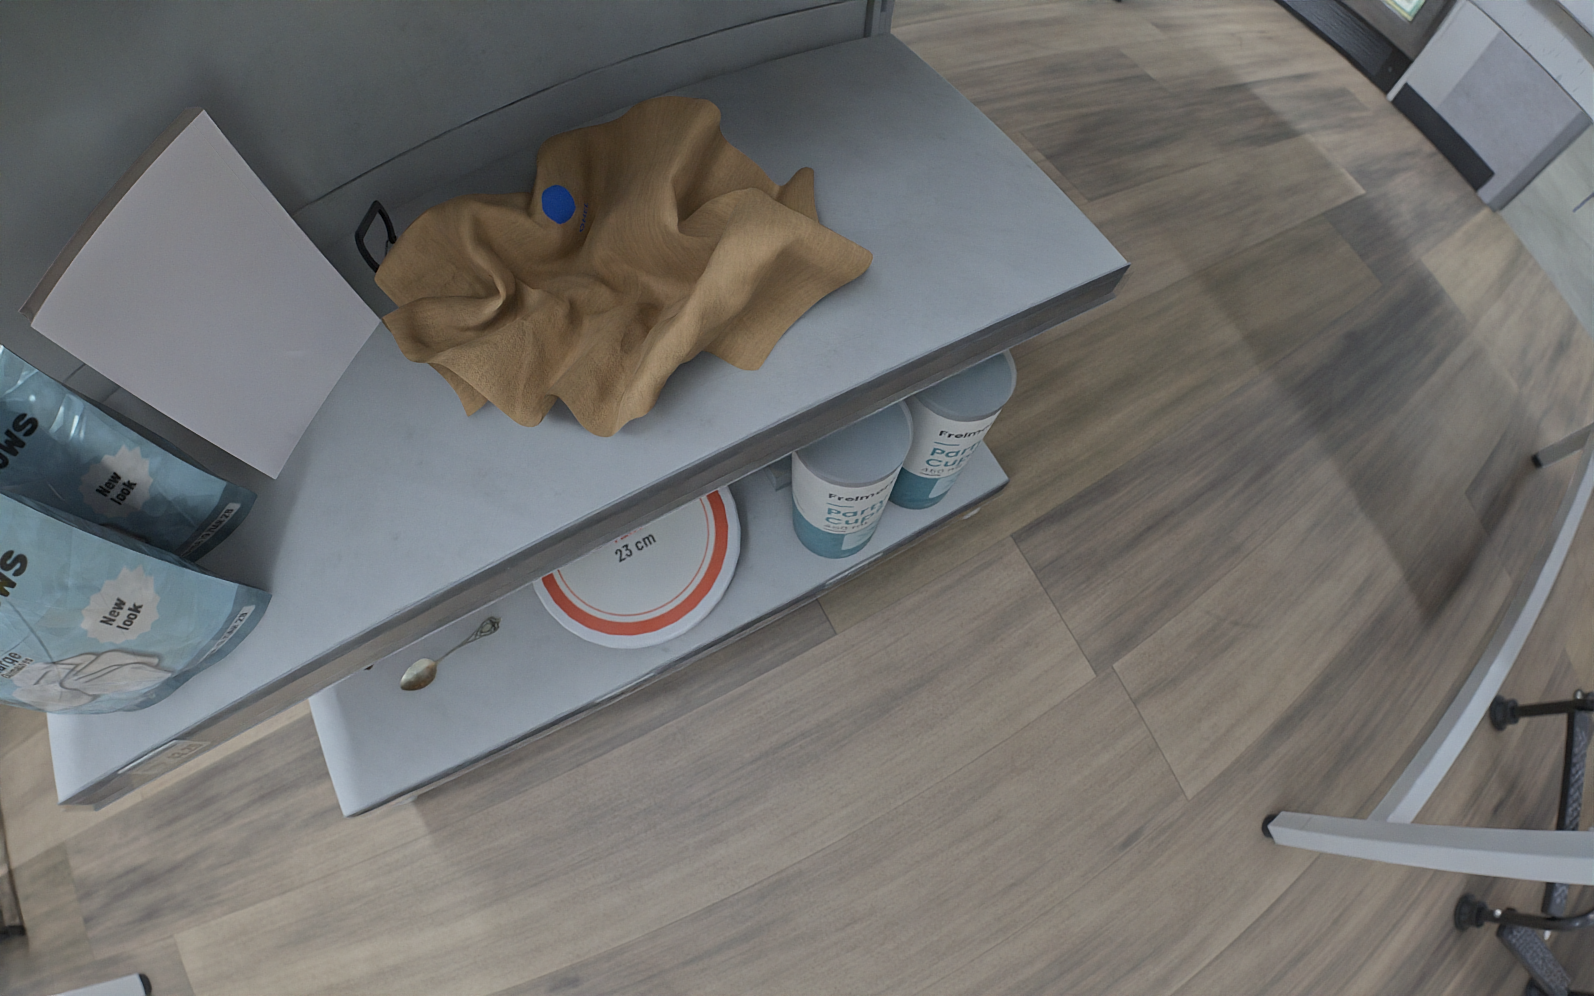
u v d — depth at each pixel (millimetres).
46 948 489
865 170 415
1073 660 782
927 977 634
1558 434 962
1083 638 793
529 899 654
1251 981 608
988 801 717
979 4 1364
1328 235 1116
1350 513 868
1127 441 901
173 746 260
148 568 207
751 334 352
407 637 321
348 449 330
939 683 771
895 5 1339
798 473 503
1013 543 839
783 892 673
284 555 304
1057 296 378
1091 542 842
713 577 617
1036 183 418
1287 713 750
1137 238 1059
